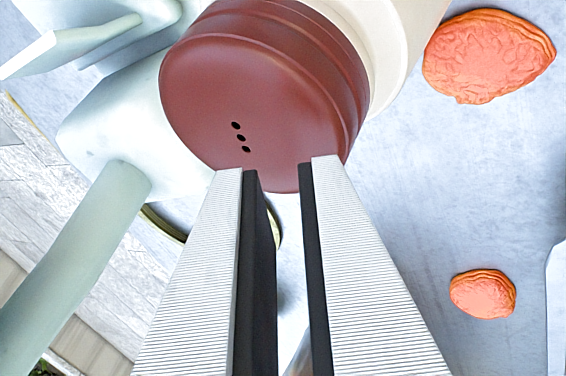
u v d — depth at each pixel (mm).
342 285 51
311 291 52
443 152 227
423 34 106
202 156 103
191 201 347
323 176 65
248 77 81
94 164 217
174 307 52
